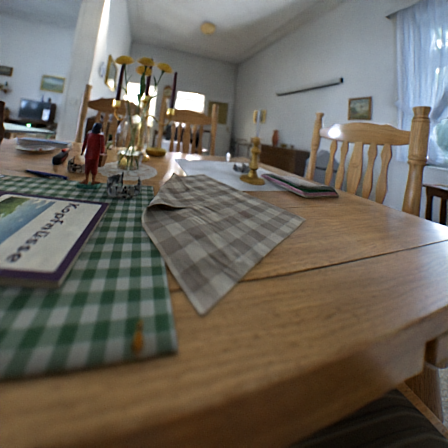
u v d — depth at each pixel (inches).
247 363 3.91
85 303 4.79
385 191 24.48
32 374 3.21
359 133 30.32
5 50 156.95
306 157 105.75
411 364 5.18
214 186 18.10
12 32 158.85
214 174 23.36
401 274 7.34
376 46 78.54
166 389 3.33
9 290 4.74
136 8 132.87
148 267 6.52
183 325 4.66
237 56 197.67
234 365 3.85
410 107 62.91
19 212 8.21
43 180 13.18
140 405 3.06
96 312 4.60
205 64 209.57
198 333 4.49
